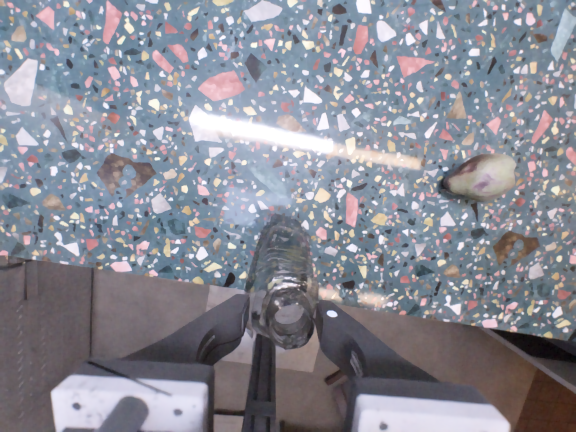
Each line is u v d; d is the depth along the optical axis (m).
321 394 1.347
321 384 1.336
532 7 0.320
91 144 0.317
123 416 0.051
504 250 0.381
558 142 0.355
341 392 1.294
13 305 0.797
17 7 0.286
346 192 0.349
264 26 0.304
